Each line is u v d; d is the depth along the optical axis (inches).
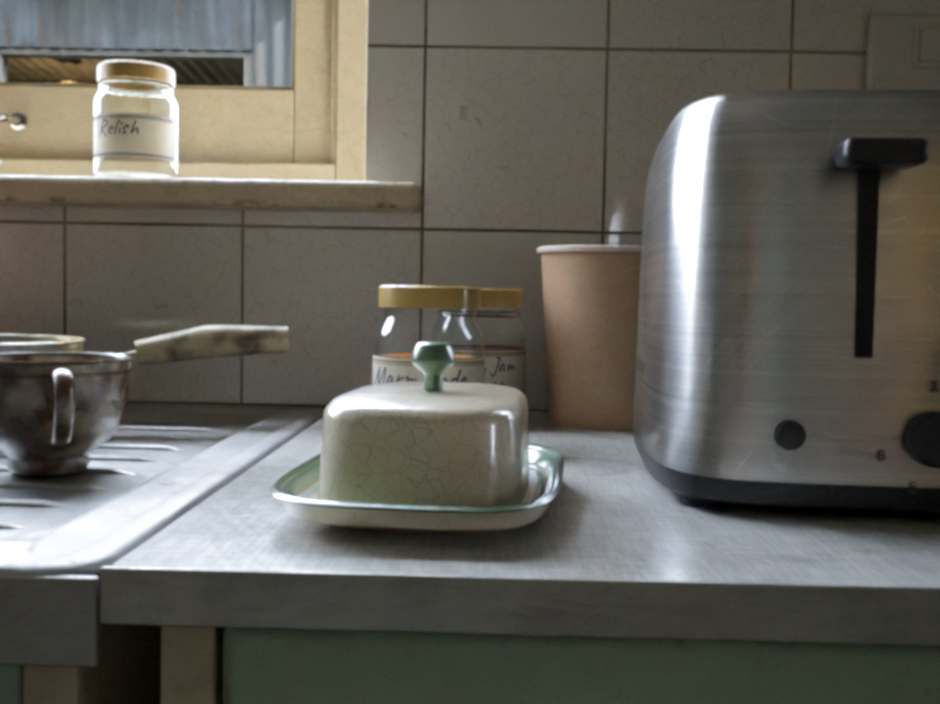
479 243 33.75
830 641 13.62
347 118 39.04
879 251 17.42
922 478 17.44
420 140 33.63
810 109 17.71
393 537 15.95
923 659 14.20
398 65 33.52
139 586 13.79
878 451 17.46
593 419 29.37
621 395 29.15
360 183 32.16
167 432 29.44
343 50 38.92
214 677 14.58
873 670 14.22
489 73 33.47
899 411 17.44
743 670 14.26
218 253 33.95
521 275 33.77
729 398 17.88
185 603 13.78
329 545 15.37
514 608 13.69
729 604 13.62
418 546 15.41
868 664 14.22
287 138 40.34
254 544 15.34
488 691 14.35
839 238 17.48
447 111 33.56
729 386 17.87
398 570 14.05
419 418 16.06
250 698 14.43
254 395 34.15
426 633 14.39
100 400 21.78
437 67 33.50
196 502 18.61
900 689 14.22
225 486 19.83
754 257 17.70
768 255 17.63
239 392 34.16
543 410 33.97
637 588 13.64
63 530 16.25
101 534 16.04
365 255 33.85
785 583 13.67
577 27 33.34
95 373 21.56
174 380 34.19
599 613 13.67
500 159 33.60
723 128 18.08
